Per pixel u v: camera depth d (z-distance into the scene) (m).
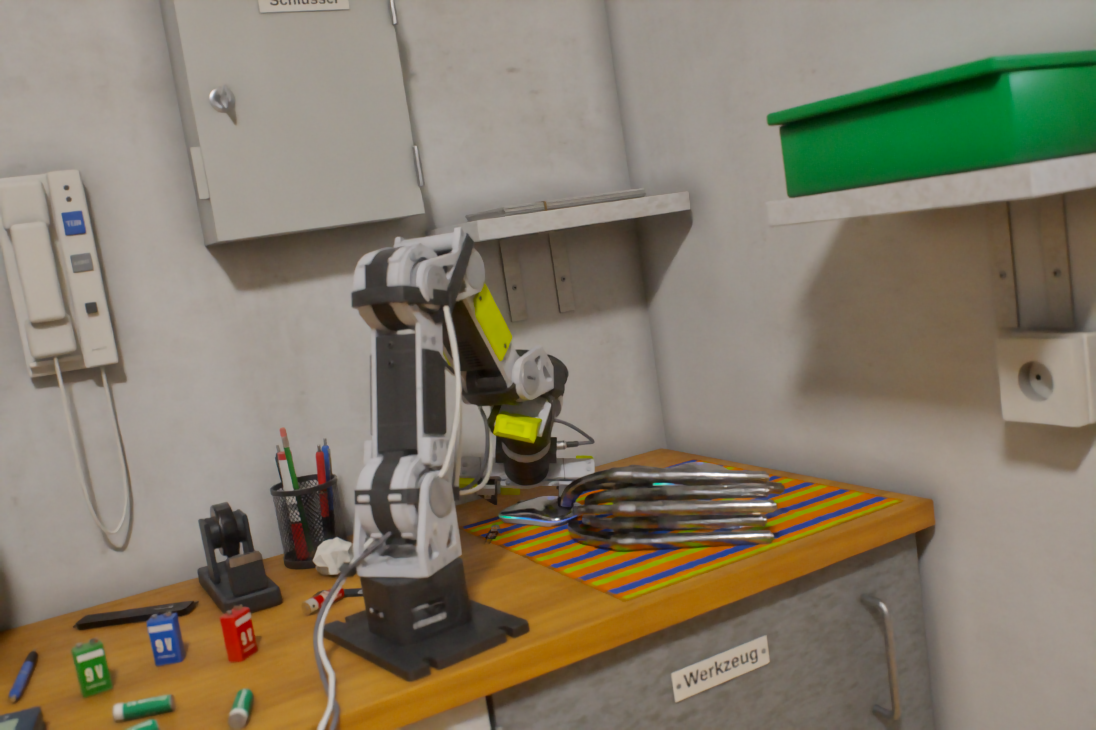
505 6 1.445
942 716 1.207
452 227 1.320
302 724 0.815
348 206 1.263
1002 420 1.054
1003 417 0.995
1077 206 0.935
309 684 0.893
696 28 1.352
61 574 1.204
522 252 1.475
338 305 1.350
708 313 1.451
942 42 1.026
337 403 1.355
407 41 1.378
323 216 1.249
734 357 1.419
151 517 1.250
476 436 1.454
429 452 0.943
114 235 1.215
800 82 1.208
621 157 1.547
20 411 1.176
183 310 1.257
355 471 1.371
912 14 1.051
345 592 1.123
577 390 1.529
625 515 1.101
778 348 1.336
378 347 0.980
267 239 1.302
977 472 1.094
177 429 1.260
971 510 1.111
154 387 1.245
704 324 1.464
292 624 1.053
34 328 1.132
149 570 1.251
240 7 1.190
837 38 1.145
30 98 1.165
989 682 1.135
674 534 1.102
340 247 1.348
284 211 1.226
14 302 1.149
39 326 1.135
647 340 1.585
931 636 1.198
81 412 1.207
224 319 1.281
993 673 1.127
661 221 1.506
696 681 1.017
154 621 0.985
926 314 1.113
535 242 1.485
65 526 1.204
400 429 0.961
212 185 1.185
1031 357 0.954
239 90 1.195
